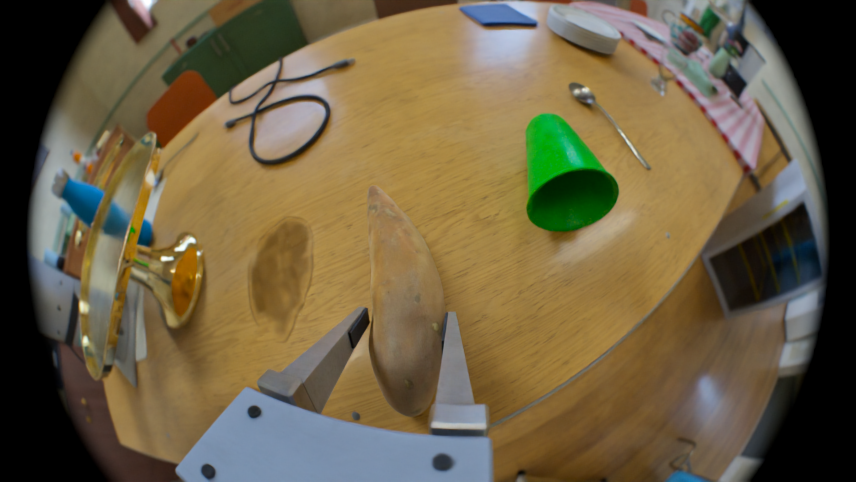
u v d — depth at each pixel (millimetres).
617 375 728
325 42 415
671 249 200
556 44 355
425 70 325
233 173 289
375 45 376
